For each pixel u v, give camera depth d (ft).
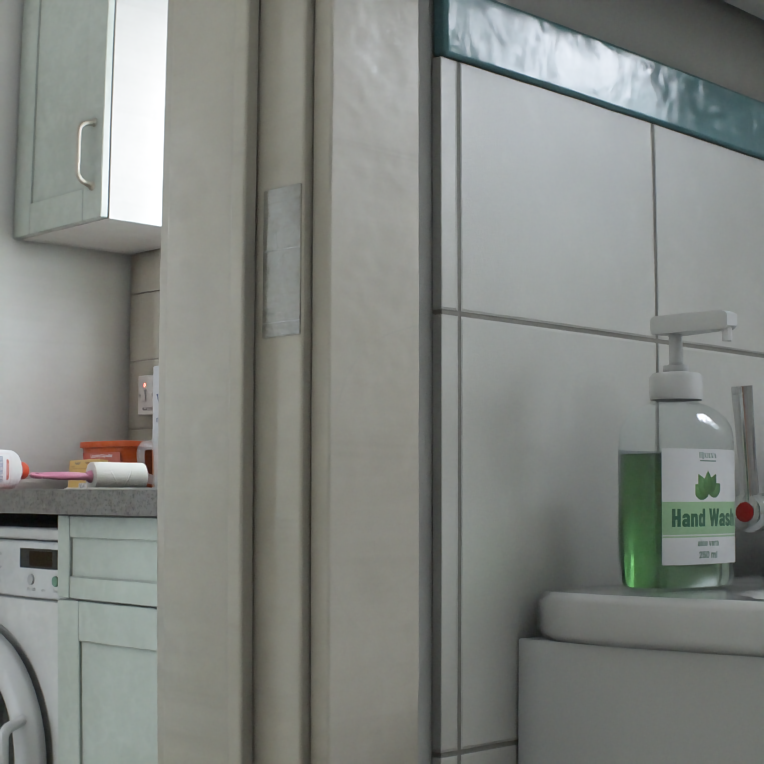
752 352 3.597
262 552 2.635
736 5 3.596
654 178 3.336
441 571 2.775
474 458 2.854
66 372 10.571
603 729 2.755
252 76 2.701
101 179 9.546
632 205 3.269
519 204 2.990
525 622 2.938
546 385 3.021
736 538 3.504
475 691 2.824
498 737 2.865
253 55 2.705
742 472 3.297
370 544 2.615
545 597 2.882
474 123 2.906
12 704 8.339
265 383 2.653
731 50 3.664
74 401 10.607
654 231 3.324
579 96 3.139
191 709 2.757
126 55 9.716
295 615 2.565
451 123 2.858
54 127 10.029
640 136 3.307
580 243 3.126
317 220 2.609
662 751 2.659
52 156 10.022
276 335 2.635
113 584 7.738
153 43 9.879
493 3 2.948
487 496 2.876
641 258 3.282
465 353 2.851
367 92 2.667
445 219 2.831
